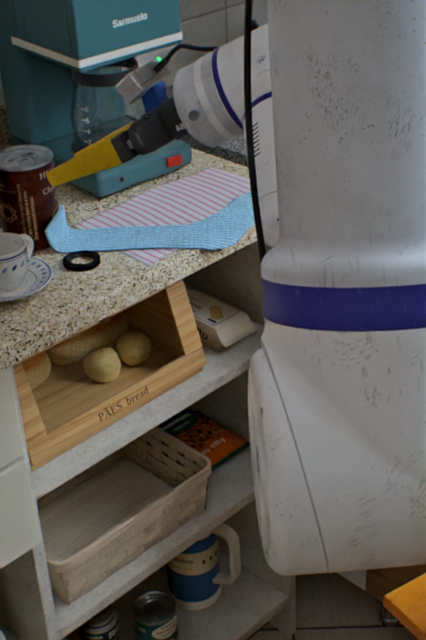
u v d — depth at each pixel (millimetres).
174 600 1740
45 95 1460
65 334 1165
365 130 612
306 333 643
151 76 1150
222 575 1798
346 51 606
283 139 653
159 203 1396
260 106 1041
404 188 617
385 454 635
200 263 1288
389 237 623
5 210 1267
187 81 1111
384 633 1892
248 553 1880
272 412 646
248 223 1326
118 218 1360
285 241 669
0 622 1509
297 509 637
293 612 1873
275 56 649
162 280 1249
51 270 1210
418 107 611
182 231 1308
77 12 1276
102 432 1371
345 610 1943
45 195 1261
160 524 1529
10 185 1242
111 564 1481
